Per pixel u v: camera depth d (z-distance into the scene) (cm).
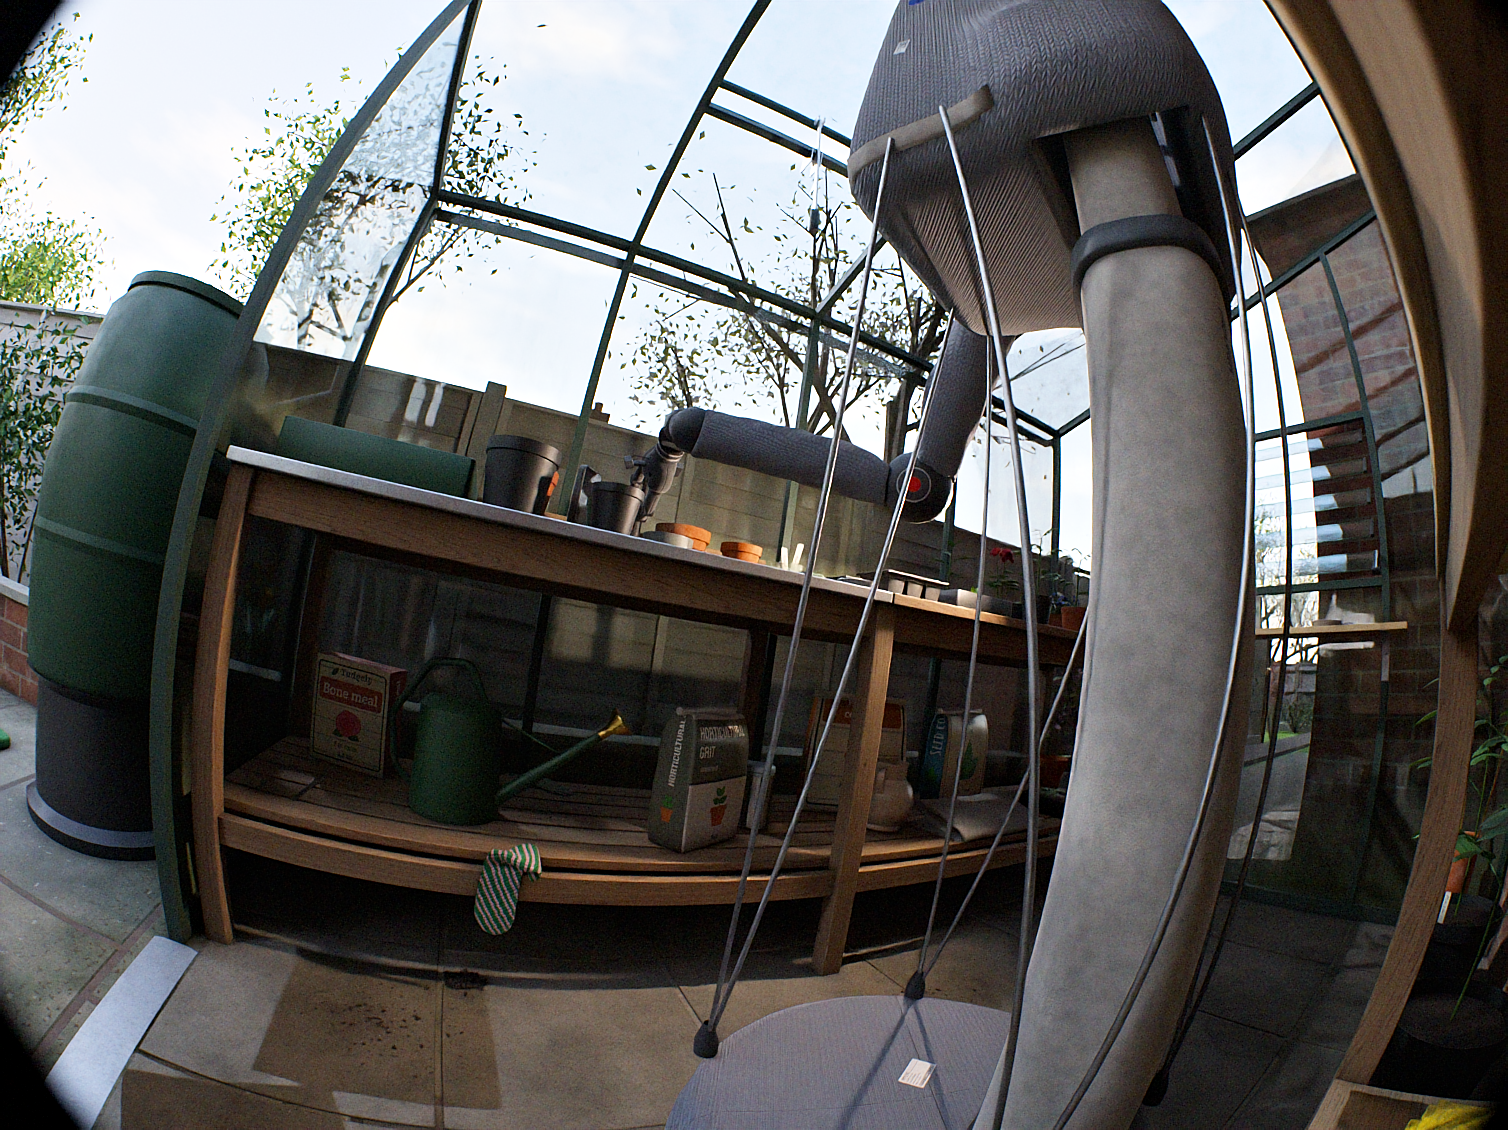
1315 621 119.1
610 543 87.2
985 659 199.6
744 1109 39.7
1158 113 59.6
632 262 156.2
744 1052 49.9
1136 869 27.9
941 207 53.6
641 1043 67.6
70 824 41.2
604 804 119.3
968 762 167.2
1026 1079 27.1
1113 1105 23.0
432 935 81.4
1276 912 108.0
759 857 101.8
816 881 100.7
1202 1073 51.8
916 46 51.0
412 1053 48.7
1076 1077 24.9
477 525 80.1
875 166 52.6
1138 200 37.6
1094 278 38.8
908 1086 44.7
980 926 125.4
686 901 88.8
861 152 53.3
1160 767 28.9
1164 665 30.2
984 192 50.0
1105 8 32.5
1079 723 36.3
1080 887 30.2
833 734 145.7
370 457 78.3
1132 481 34.0
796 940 113.5
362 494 71.9
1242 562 27.2
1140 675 31.2
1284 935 92.9
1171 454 32.3
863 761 106.2
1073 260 41.4
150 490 61.7
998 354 36.8
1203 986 36.1
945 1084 44.7
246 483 61.7
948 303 72.4
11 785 35.9
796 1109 40.4
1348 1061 19.2
